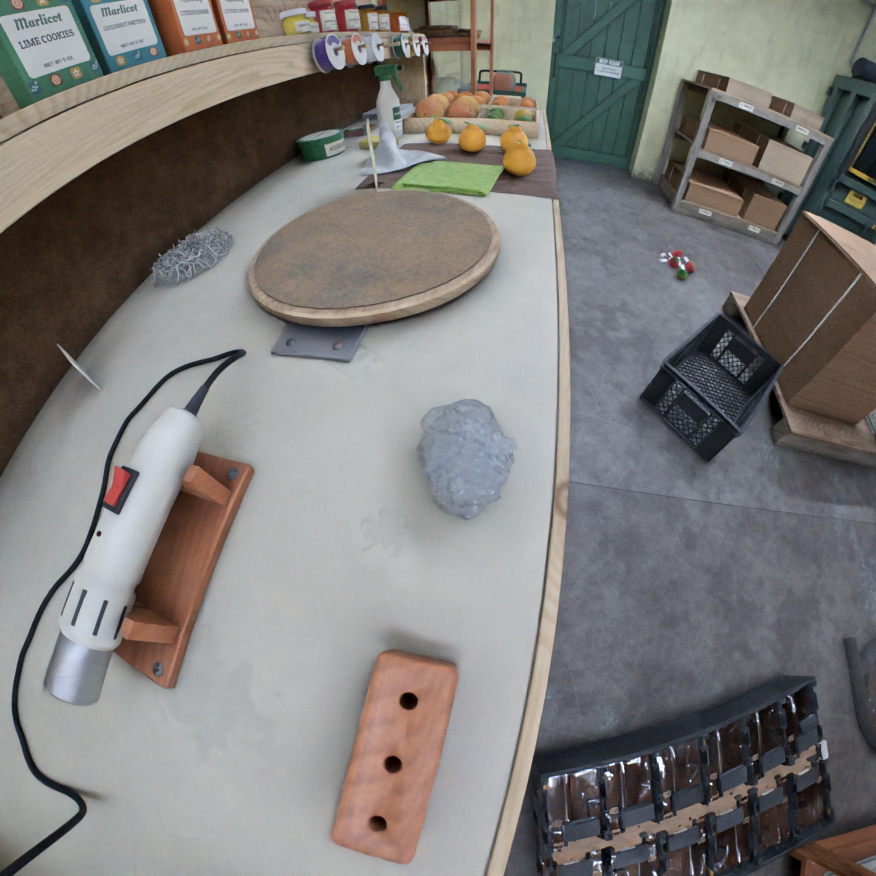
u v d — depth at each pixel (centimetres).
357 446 30.0
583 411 135.3
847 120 123.5
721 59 158.9
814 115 126.0
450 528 25.9
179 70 26.6
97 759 14.7
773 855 35.0
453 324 37.5
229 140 58.9
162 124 28.5
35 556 24.0
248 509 27.2
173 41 25.9
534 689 19.4
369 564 24.6
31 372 33.4
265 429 31.4
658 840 46.6
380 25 71.8
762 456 118.7
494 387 32.7
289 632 22.0
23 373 32.1
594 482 119.1
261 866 12.2
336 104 92.4
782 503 106.6
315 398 33.0
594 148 291.1
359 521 26.4
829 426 109.7
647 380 142.5
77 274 37.5
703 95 192.3
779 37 120.7
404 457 29.2
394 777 14.0
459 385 33.0
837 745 53.7
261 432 31.3
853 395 97.1
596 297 173.9
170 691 18.9
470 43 101.8
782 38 120.1
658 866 42.7
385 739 15.3
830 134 142.4
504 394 32.2
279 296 37.6
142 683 18.9
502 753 17.2
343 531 26.0
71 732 15.5
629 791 56.6
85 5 13.8
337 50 48.6
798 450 118.3
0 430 29.4
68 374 39.4
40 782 12.2
